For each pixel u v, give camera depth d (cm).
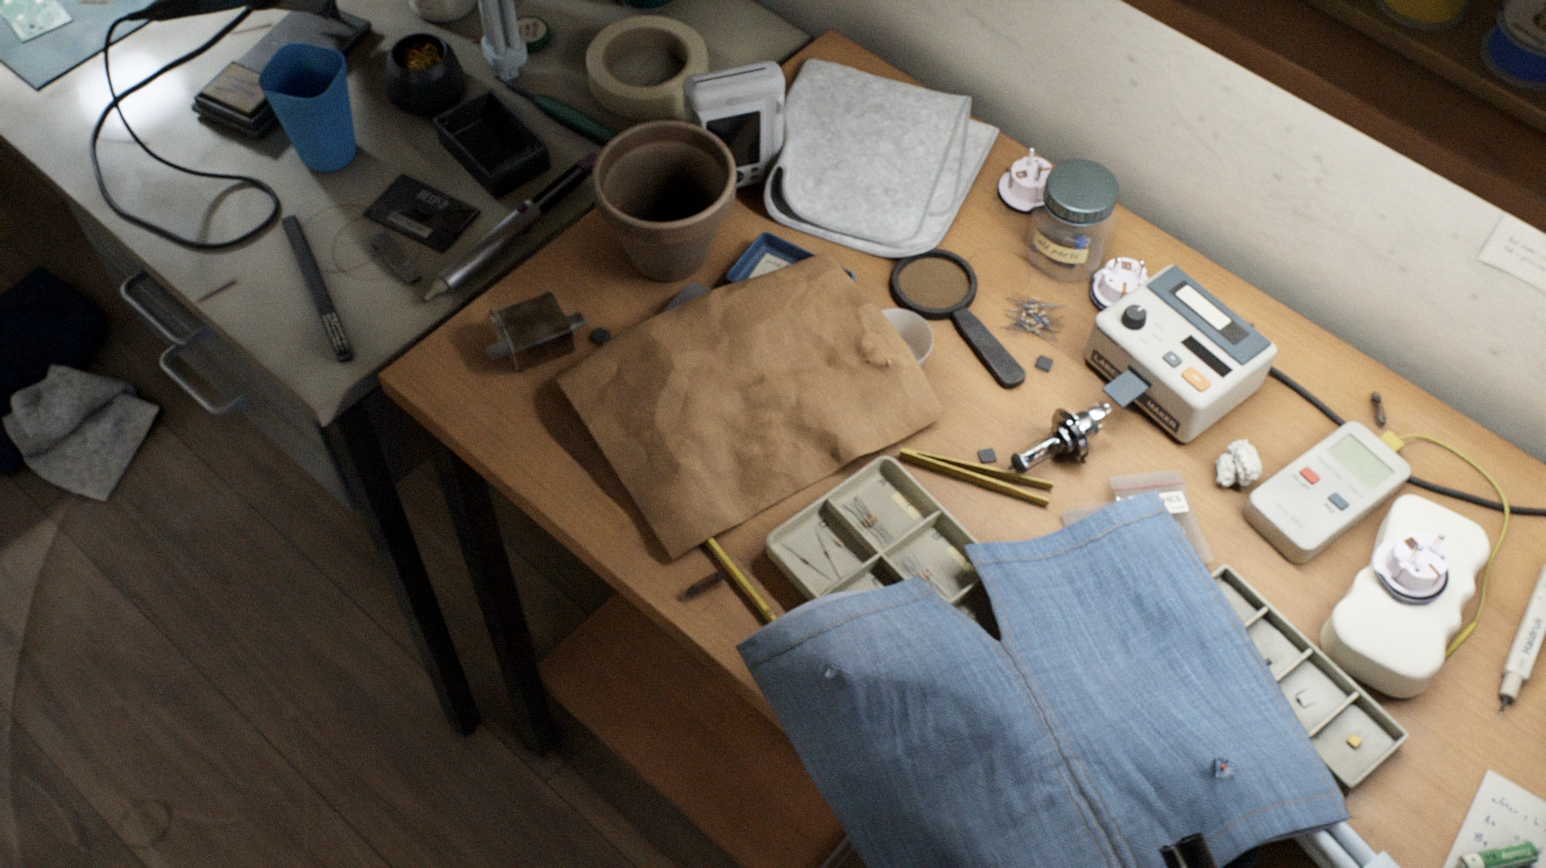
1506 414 118.6
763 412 115.6
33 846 175.8
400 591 152.9
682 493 112.1
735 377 116.8
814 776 102.6
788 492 114.0
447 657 166.9
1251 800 95.8
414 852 175.8
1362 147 112.0
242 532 199.3
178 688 186.9
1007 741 98.8
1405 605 105.1
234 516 200.7
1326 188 116.8
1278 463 116.1
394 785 180.3
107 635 190.9
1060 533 111.9
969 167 132.4
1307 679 105.7
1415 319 118.9
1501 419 119.3
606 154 120.2
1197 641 105.7
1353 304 122.4
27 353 211.6
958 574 110.1
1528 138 79.9
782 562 108.9
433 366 120.5
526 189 133.9
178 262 128.9
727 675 106.8
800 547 111.2
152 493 202.6
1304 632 108.1
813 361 118.5
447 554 197.8
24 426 205.2
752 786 163.9
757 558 111.1
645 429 114.4
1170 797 97.0
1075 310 124.3
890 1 138.0
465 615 192.9
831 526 112.2
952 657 101.5
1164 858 85.7
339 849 175.9
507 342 118.4
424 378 119.9
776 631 101.5
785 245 126.1
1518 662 105.7
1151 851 96.3
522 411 118.2
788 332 118.8
